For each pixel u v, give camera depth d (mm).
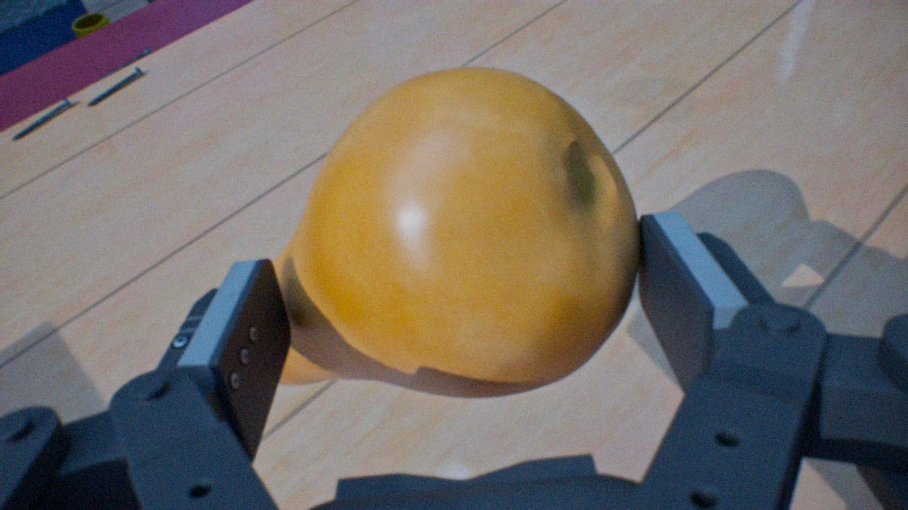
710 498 65
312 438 297
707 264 111
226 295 123
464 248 107
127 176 429
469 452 285
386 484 79
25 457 88
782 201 357
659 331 129
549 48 471
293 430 301
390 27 510
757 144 387
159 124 462
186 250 380
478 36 490
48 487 92
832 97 407
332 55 494
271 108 459
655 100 422
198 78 493
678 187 372
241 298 121
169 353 115
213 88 483
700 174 376
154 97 484
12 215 416
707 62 442
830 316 309
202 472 75
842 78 417
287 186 406
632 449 279
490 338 110
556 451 282
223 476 74
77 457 95
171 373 101
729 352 90
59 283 374
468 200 106
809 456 95
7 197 428
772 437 69
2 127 486
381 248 110
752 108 408
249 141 439
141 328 347
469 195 106
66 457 95
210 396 104
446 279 107
